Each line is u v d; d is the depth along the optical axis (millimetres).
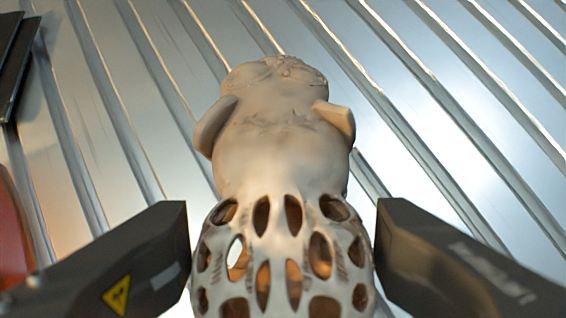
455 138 201
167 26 242
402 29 232
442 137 201
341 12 239
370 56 225
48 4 259
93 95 223
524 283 75
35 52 244
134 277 93
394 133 204
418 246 96
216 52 234
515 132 201
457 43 229
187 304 174
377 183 196
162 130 211
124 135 225
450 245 91
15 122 233
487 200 186
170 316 172
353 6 257
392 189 191
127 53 235
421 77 228
